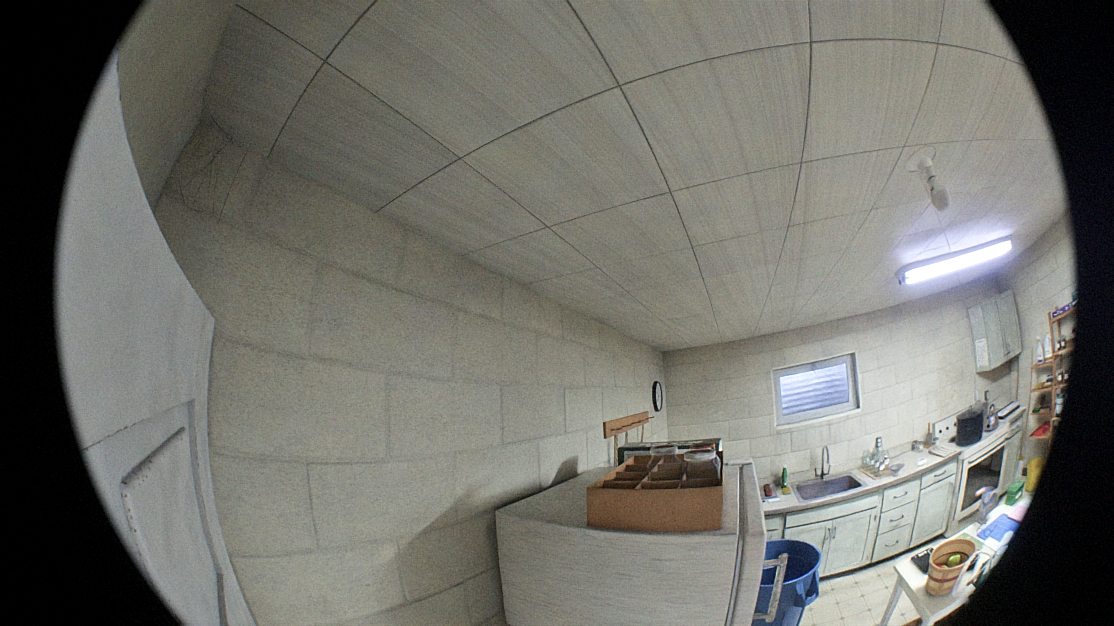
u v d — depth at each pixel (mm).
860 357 2098
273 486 328
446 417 759
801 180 576
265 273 420
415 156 520
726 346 2837
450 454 739
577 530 630
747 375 2656
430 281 810
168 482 64
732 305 1573
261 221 416
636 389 2179
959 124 236
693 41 317
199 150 270
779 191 626
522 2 273
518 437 992
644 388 2365
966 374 1256
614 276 1131
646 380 2445
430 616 465
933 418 1417
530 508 777
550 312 1338
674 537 526
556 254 950
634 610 486
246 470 292
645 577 514
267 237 430
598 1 273
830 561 1244
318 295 522
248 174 384
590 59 360
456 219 739
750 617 354
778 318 1988
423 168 555
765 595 900
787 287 1316
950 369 1420
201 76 166
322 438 457
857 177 526
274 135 377
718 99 409
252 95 279
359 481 495
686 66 359
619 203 704
